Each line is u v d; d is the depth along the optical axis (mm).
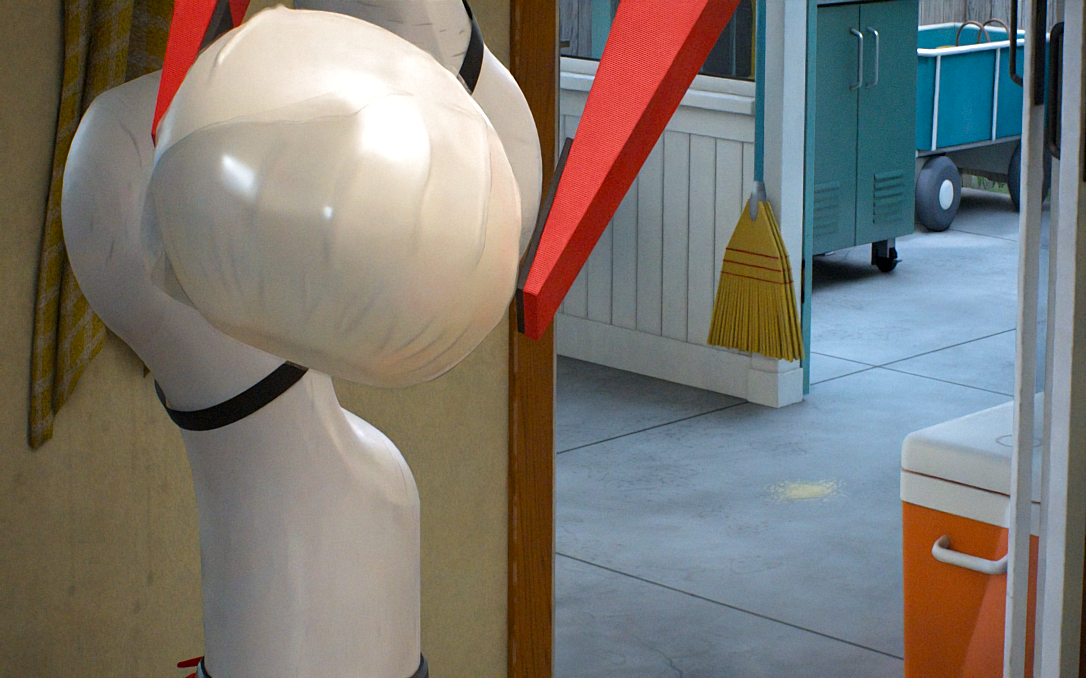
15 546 2412
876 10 8053
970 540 4513
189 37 589
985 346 7343
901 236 8279
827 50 7896
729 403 6686
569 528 5624
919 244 8807
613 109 581
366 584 1273
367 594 1274
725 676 4749
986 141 9258
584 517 5704
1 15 2337
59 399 2393
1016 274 8338
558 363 7086
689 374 6859
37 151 2383
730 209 6711
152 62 2386
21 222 2379
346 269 534
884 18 8087
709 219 6764
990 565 4435
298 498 1254
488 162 555
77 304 2365
